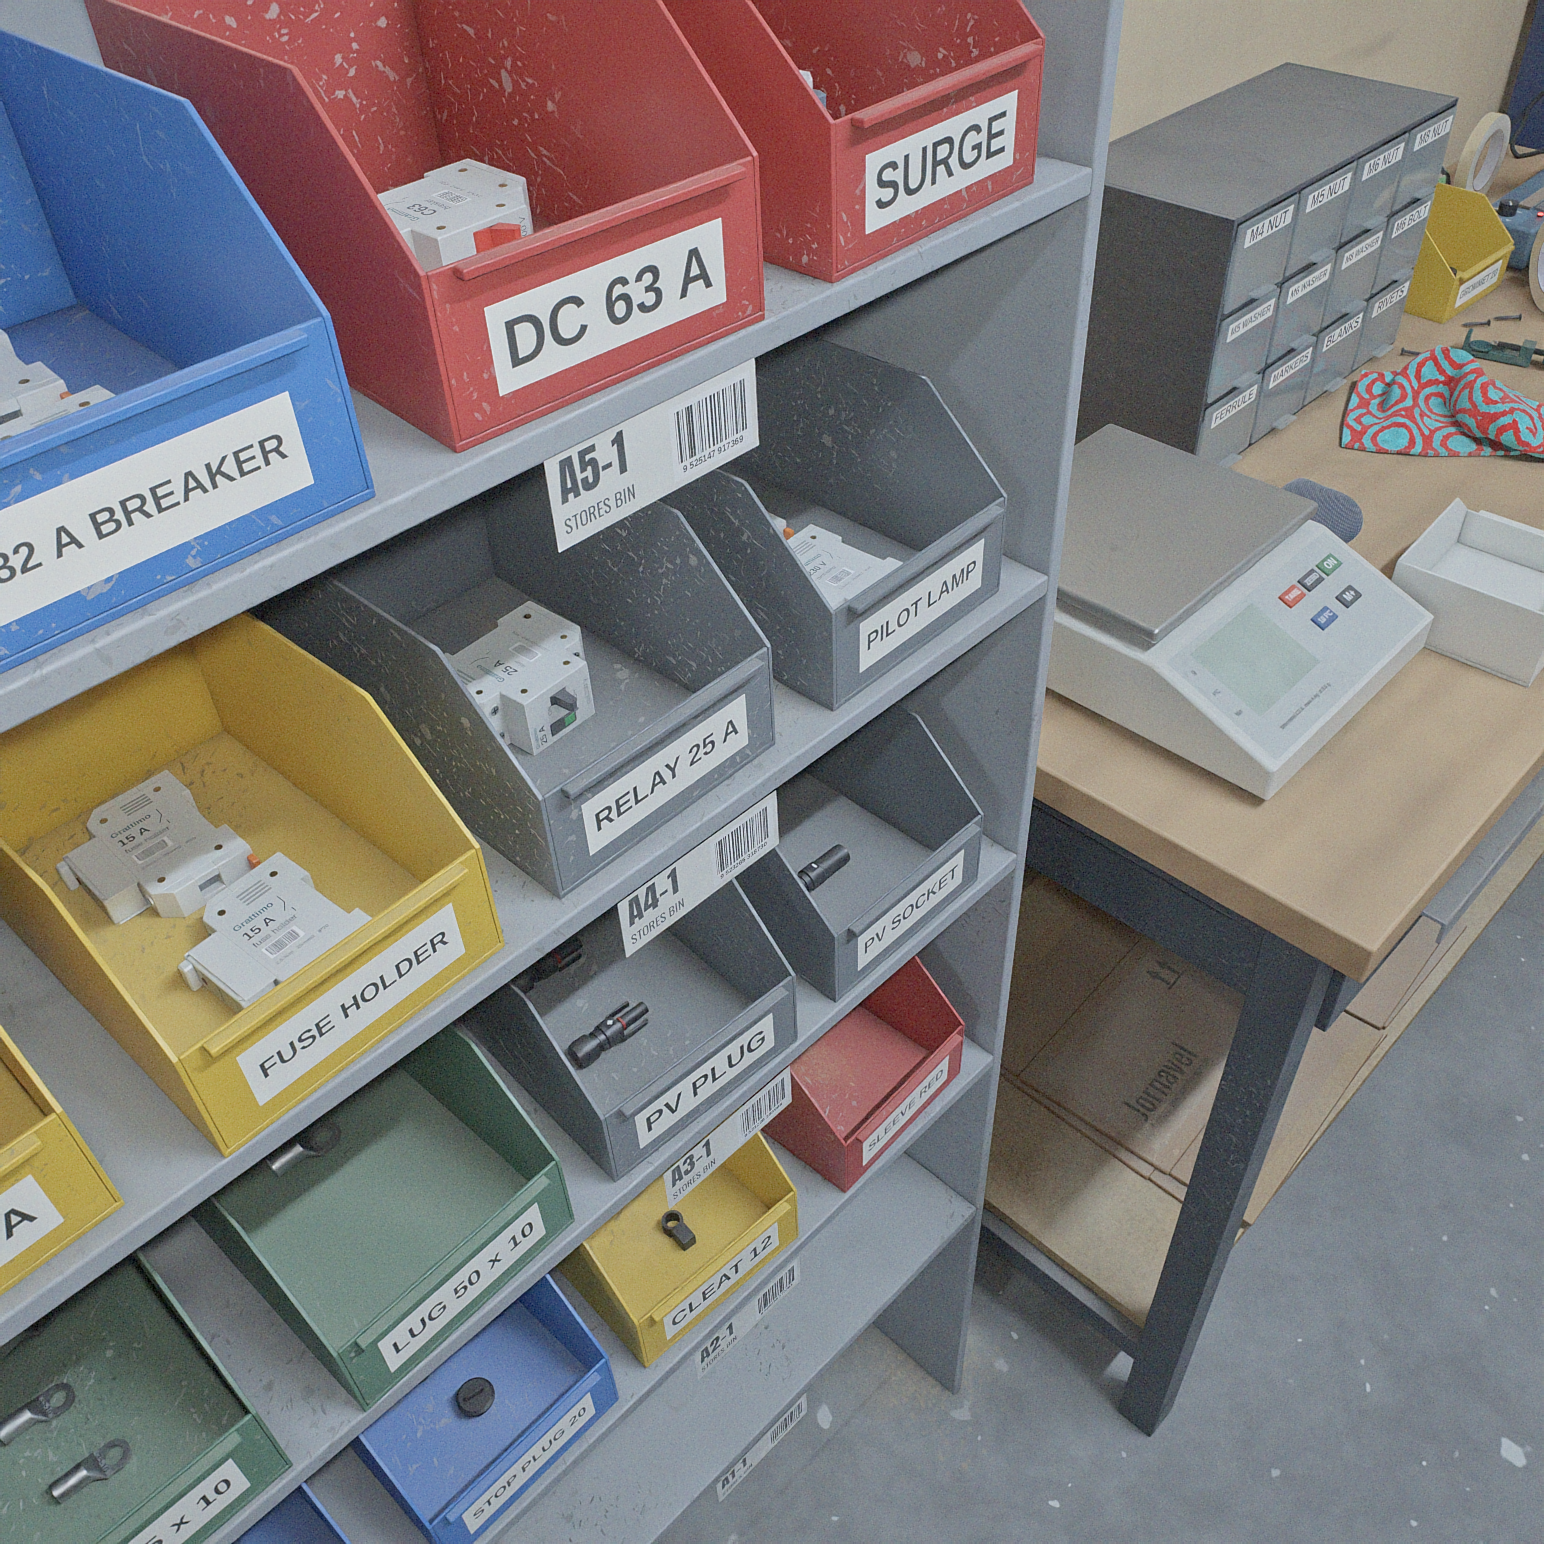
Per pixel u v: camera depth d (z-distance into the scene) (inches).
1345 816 40.68
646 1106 31.82
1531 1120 73.08
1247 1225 61.92
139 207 19.65
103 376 21.71
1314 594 44.28
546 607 33.04
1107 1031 69.21
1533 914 83.53
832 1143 41.44
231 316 19.20
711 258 21.05
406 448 19.86
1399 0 68.13
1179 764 42.63
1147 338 51.71
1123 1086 66.79
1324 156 51.05
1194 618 42.71
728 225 20.99
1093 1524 59.45
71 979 23.88
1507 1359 63.80
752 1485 61.30
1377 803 41.02
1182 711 41.23
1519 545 49.02
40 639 16.44
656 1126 32.53
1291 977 40.90
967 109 23.98
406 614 32.60
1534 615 43.15
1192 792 41.70
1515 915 83.53
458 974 24.81
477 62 24.79
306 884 25.68
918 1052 46.33
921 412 31.65
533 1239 30.76
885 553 34.12
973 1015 45.95
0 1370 29.56
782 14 28.26
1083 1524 59.47
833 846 39.48
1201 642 42.03
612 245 19.72
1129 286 51.12
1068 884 49.29
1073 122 26.81
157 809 27.36
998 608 32.52
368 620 25.78
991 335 30.96
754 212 21.21
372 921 22.57
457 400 19.21
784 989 33.31
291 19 24.14
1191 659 41.56
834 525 35.14
